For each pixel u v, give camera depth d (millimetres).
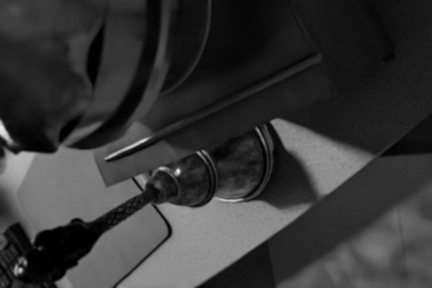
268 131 296
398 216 336
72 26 81
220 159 267
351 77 133
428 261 323
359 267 358
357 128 266
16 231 504
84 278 443
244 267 1214
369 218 350
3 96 90
